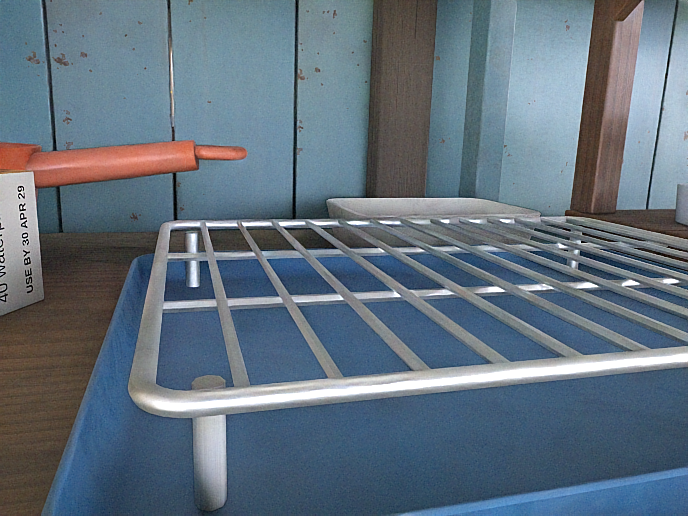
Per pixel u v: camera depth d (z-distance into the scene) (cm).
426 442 18.2
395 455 17.4
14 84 61.4
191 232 33.2
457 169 78.1
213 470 13.7
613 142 63.0
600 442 18.5
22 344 26.1
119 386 20.3
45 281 36.7
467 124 60.9
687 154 88.5
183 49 65.3
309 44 69.0
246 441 17.9
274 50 68.1
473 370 13.7
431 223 38.8
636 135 85.1
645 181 87.4
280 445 17.7
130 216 67.6
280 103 69.6
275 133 70.2
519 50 76.8
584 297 20.8
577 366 14.4
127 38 63.4
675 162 88.2
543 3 76.3
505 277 40.2
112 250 46.6
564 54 78.8
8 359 24.4
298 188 72.5
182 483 15.6
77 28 61.9
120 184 66.5
